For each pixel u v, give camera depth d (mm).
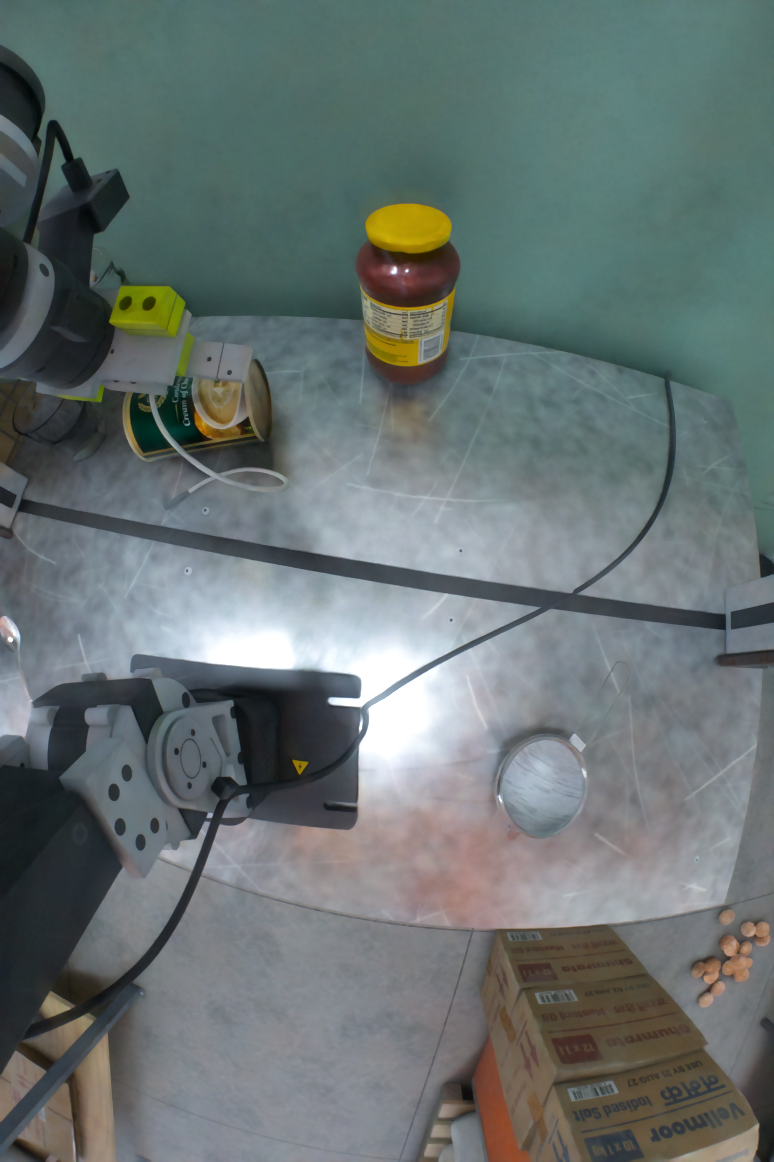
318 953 791
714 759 283
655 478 366
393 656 317
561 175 252
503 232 325
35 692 297
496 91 192
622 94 167
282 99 210
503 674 313
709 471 371
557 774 279
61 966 51
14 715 288
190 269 405
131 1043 586
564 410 388
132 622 322
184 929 790
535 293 390
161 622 323
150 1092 502
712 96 139
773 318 306
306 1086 587
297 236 359
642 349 425
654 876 252
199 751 170
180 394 303
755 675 305
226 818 211
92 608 325
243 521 351
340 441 375
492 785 286
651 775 283
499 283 388
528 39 146
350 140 250
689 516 354
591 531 349
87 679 170
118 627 320
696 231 258
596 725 298
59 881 68
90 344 149
